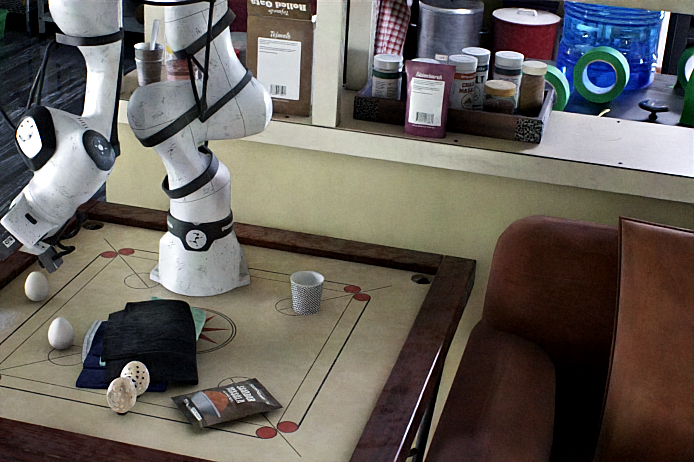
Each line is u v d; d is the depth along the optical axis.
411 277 2.291
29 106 2.003
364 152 2.372
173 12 2.020
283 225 2.528
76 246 2.336
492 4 5.818
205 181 2.091
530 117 2.332
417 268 2.305
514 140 2.350
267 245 2.372
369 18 2.535
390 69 2.378
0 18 5.973
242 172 2.505
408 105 2.333
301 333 2.060
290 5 2.317
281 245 2.364
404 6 5.397
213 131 2.067
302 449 1.739
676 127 2.485
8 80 5.425
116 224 2.443
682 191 2.233
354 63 2.582
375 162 2.418
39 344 1.978
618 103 2.791
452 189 2.396
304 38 2.354
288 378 1.920
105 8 1.911
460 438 1.865
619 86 2.755
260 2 2.329
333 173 2.451
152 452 1.681
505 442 1.862
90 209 2.469
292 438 1.764
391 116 2.398
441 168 2.385
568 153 2.300
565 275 2.113
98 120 1.989
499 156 2.302
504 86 2.353
